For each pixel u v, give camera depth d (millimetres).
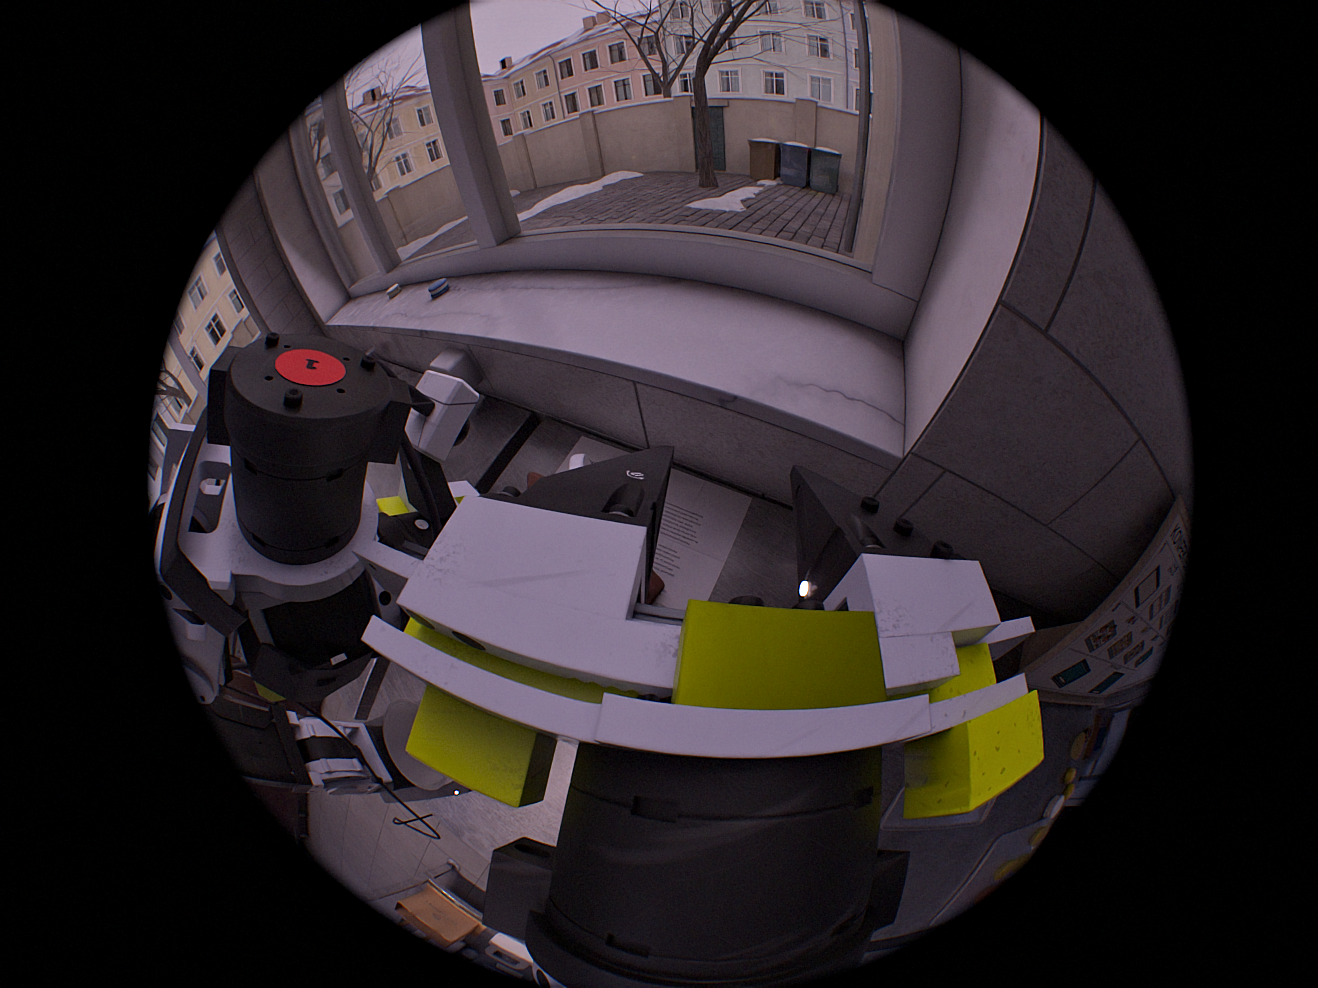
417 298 554
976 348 134
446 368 419
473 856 552
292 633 51
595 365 336
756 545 359
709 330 335
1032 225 51
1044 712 157
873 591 57
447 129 225
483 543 59
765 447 320
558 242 419
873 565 62
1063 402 103
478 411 508
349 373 62
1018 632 53
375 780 130
